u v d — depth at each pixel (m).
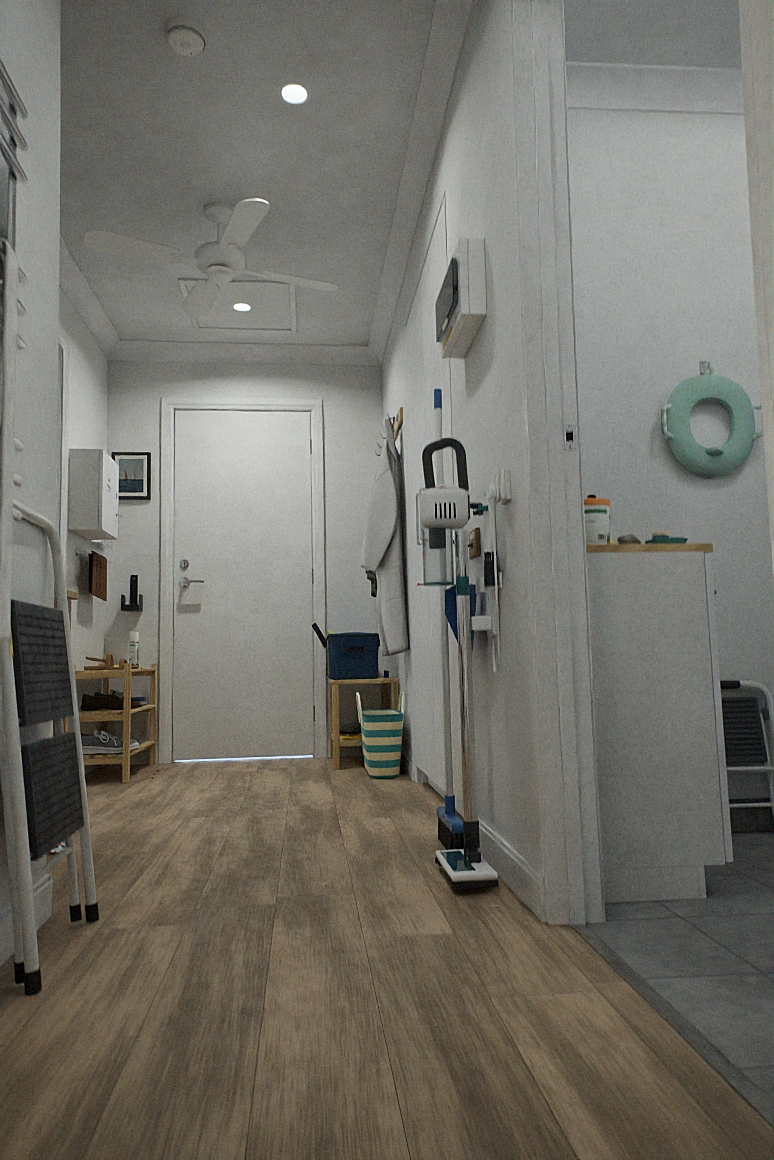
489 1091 1.038
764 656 2.581
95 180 3.208
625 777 1.844
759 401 2.674
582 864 1.674
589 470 2.589
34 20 1.828
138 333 4.656
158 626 4.674
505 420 1.972
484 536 2.136
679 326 2.674
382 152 3.062
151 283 4.058
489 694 2.175
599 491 2.585
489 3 2.112
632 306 2.665
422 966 1.455
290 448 4.865
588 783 1.704
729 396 2.613
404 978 1.402
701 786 1.860
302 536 4.815
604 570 1.892
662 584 1.903
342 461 4.889
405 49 2.563
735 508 2.625
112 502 4.189
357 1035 1.196
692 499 2.614
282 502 4.825
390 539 3.873
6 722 1.425
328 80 2.688
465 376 2.448
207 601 4.717
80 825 1.720
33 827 1.455
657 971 1.416
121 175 3.178
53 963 1.524
